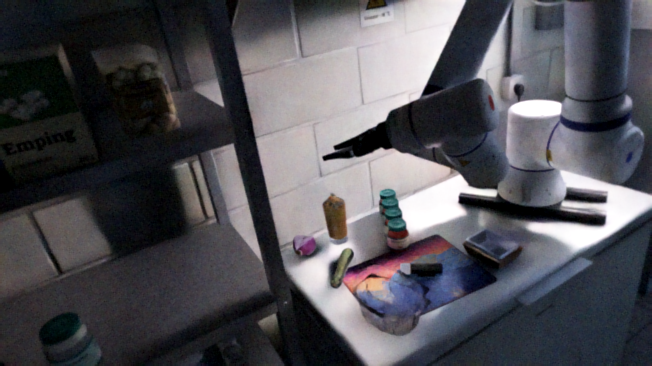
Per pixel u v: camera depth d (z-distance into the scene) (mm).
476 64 945
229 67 706
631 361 1775
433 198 1501
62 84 615
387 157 1569
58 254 1104
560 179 1301
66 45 972
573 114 1073
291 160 1367
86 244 1131
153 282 1040
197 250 1143
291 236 1462
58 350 746
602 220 1230
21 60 600
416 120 796
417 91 1544
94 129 858
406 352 920
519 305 1083
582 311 1280
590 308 1303
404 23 1422
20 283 1081
